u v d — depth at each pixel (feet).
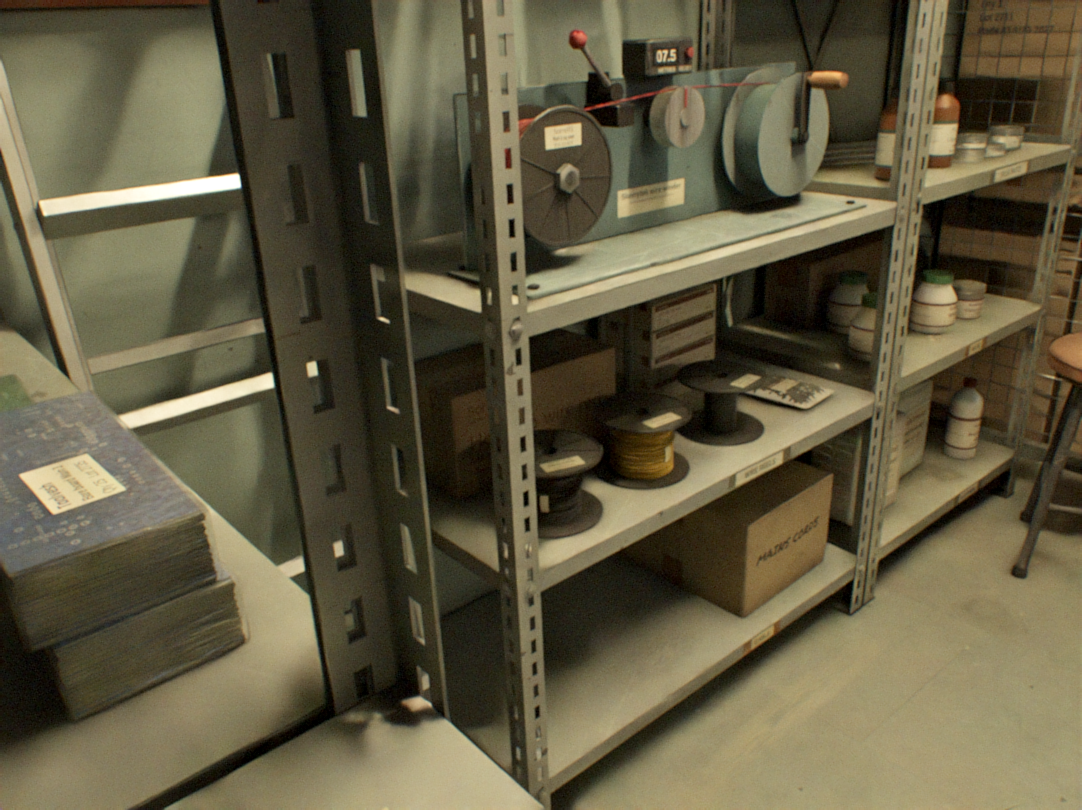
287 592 1.661
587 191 3.882
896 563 6.649
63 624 1.326
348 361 1.204
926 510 6.568
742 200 5.087
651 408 4.700
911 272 5.340
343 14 1.013
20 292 3.623
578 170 3.772
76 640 1.335
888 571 6.558
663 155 4.571
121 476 1.528
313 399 4.633
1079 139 6.630
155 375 4.069
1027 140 6.901
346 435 1.234
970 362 8.441
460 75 4.676
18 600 1.275
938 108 5.636
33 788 1.246
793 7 6.266
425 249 4.527
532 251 4.177
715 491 4.633
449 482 4.587
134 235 3.846
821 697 5.377
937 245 8.611
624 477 4.675
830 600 6.263
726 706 5.340
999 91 7.520
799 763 4.910
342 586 1.301
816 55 6.532
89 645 1.346
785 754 4.974
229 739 1.318
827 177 5.635
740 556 5.327
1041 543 6.816
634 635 5.368
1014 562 6.598
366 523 1.298
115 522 1.382
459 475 4.502
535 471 4.089
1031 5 7.160
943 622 5.987
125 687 1.408
